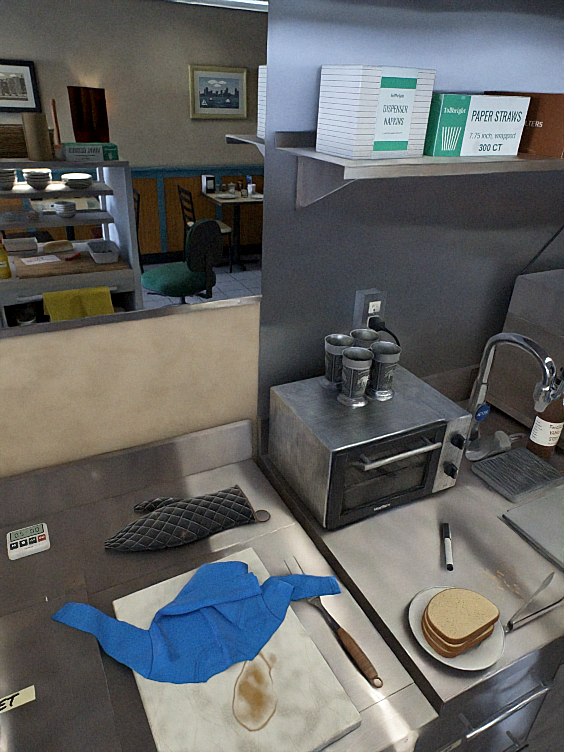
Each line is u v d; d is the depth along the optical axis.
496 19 1.239
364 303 1.371
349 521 1.239
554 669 1.202
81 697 0.861
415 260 1.450
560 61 1.376
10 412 1.128
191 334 1.241
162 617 0.996
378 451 1.174
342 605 1.070
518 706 1.069
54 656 0.918
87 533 1.208
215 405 1.363
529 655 0.999
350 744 0.848
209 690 0.890
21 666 0.901
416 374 1.659
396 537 1.237
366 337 1.388
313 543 1.209
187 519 1.212
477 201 1.457
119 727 0.856
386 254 1.395
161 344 1.217
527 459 1.486
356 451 1.140
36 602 1.026
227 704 0.871
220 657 0.939
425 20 1.161
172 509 1.240
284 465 1.363
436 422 1.247
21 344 1.076
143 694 0.880
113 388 1.211
